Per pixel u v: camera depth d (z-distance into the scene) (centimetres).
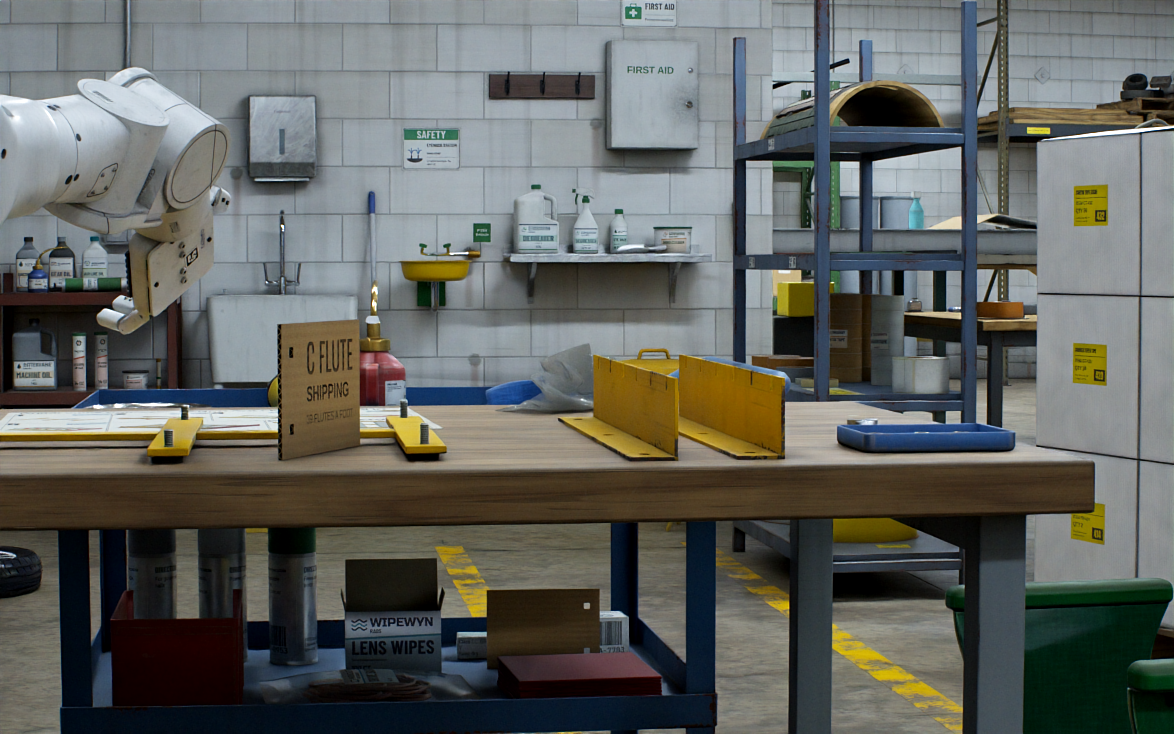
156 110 170.5
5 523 162.4
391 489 166.4
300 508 165.4
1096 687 248.0
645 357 977.7
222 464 170.9
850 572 672.7
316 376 179.8
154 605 297.3
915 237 1197.3
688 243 959.7
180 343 944.6
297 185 953.1
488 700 256.5
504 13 962.4
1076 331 567.0
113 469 166.4
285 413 174.4
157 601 297.4
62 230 939.7
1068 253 569.7
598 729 258.5
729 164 979.3
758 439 184.1
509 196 966.2
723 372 198.5
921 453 180.7
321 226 955.3
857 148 764.1
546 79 964.4
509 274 967.7
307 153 940.1
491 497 167.4
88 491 163.2
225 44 946.0
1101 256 556.0
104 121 163.5
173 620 257.7
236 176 949.2
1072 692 247.4
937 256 675.9
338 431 184.0
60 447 186.3
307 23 950.6
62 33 935.9
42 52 935.1
